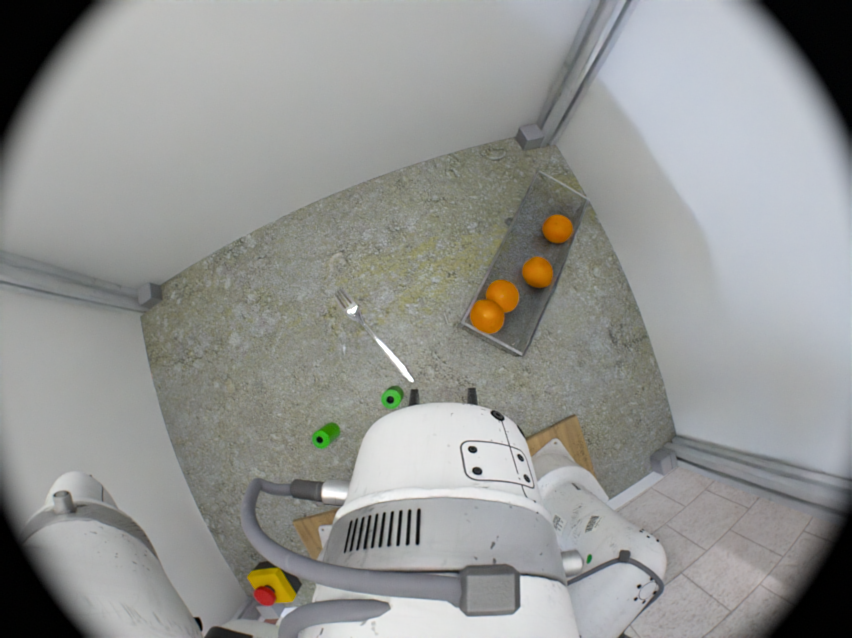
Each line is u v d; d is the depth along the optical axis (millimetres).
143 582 55
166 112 210
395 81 320
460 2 224
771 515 333
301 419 475
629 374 488
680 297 388
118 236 318
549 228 466
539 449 461
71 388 280
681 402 445
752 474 260
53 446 216
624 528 232
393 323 494
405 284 501
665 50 218
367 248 507
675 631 271
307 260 504
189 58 172
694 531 458
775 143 157
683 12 163
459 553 58
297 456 468
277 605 413
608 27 246
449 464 95
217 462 463
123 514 90
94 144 180
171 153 262
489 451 102
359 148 426
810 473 179
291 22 191
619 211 455
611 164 421
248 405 476
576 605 199
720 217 268
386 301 498
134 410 402
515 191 522
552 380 486
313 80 272
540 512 77
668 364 460
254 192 414
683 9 160
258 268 502
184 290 497
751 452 290
